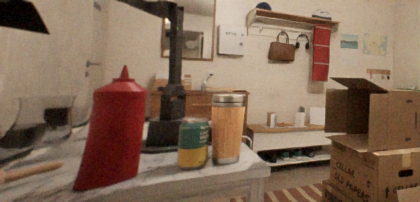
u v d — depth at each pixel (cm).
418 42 381.3
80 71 194.4
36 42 145.6
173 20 90.4
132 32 267.3
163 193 61.2
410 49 393.3
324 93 365.1
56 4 162.2
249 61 318.6
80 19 190.8
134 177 63.4
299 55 348.6
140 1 87.4
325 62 335.7
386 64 416.9
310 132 311.7
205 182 64.2
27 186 65.7
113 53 261.0
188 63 288.8
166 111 87.3
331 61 370.9
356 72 390.3
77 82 191.4
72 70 182.2
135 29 268.3
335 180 162.9
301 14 350.7
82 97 203.0
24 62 138.9
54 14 159.8
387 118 137.5
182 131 67.4
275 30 331.9
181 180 61.9
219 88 275.9
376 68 407.6
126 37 265.2
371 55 403.5
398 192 120.6
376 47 407.9
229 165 72.0
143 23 271.2
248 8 319.0
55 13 160.8
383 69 411.9
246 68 316.9
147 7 87.6
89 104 224.1
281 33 335.2
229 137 72.8
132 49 267.0
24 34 138.1
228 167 70.4
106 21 254.6
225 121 72.3
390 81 420.2
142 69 270.2
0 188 67.2
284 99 338.3
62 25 167.5
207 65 297.4
